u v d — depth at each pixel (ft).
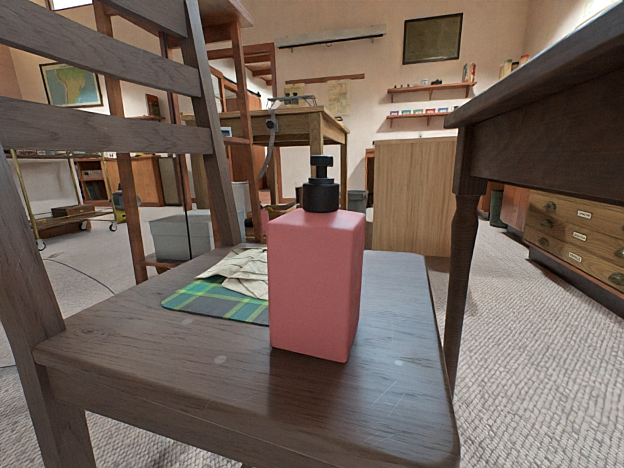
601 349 3.083
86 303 4.450
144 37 14.202
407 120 12.531
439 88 11.717
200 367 0.836
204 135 1.847
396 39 11.857
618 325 3.506
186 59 1.818
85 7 14.486
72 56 1.171
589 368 2.814
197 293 1.306
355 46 12.254
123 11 1.459
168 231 3.693
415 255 1.760
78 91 15.759
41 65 15.803
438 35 11.487
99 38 1.278
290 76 13.145
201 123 1.899
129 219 3.641
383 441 0.602
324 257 0.761
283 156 14.163
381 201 5.791
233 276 1.395
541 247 5.228
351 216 0.856
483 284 4.739
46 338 0.993
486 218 9.562
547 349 3.106
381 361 0.841
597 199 0.888
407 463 0.560
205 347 0.927
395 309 1.131
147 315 1.137
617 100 0.680
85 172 15.235
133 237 3.692
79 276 5.569
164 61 1.593
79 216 8.566
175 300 1.243
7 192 0.913
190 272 1.581
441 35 11.465
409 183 5.513
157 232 3.736
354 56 12.359
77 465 1.159
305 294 0.808
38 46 1.052
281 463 0.750
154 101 14.318
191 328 1.038
